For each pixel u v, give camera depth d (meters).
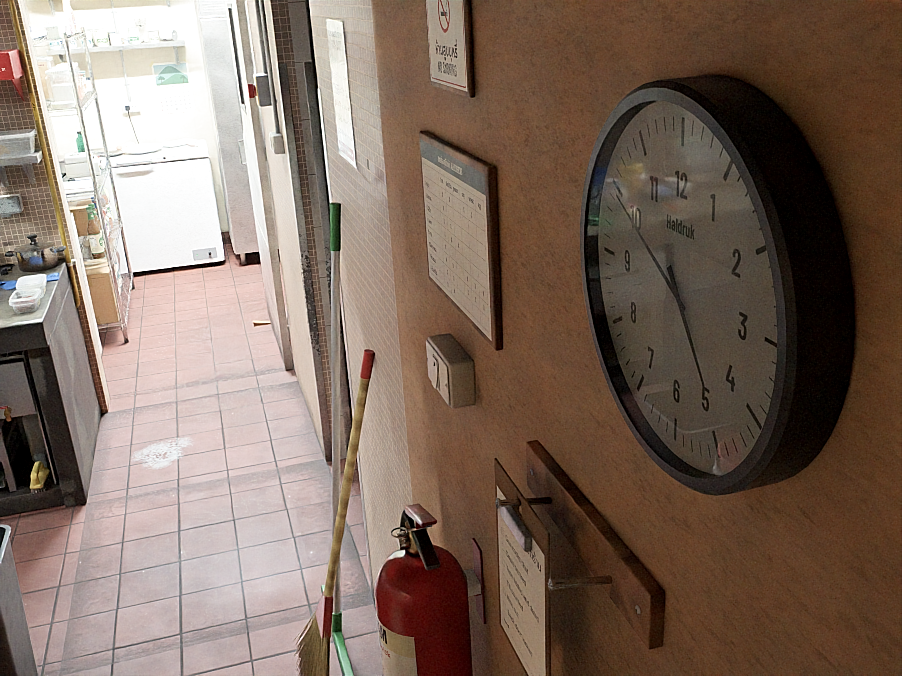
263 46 3.478
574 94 0.798
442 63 1.153
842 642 0.547
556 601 1.071
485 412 1.245
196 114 6.751
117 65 6.486
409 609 1.332
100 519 3.425
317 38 2.185
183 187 6.290
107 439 4.052
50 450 3.522
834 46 0.474
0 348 3.217
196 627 2.805
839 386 0.500
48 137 3.847
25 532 3.370
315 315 3.505
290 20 3.116
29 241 3.957
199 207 6.367
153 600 2.943
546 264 0.930
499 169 1.027
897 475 0.478
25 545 3.288
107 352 5.065
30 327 3.221
